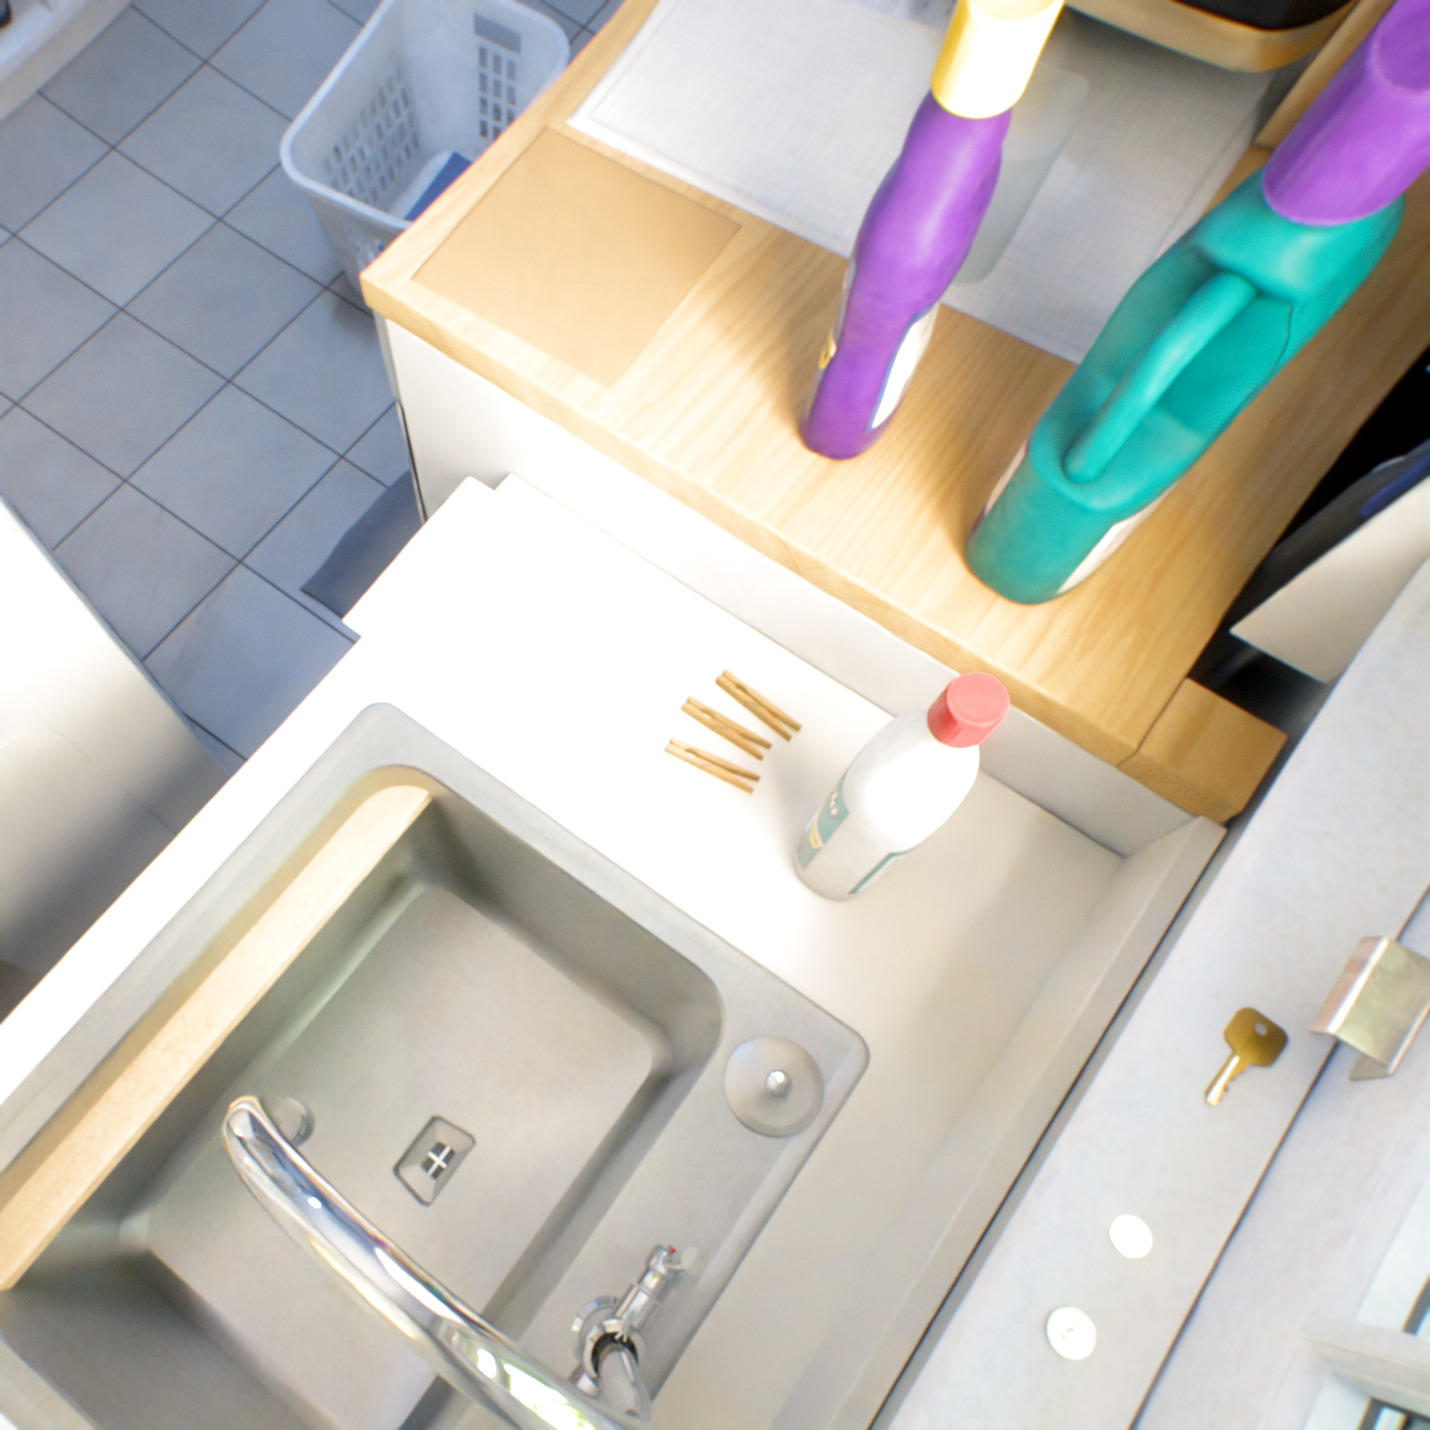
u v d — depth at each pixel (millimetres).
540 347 798
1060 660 713
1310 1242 420
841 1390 607
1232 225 522
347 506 1983
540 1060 1009
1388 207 520
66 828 1159
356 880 843
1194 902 673
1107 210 831
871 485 758
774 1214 720
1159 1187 467
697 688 845
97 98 2293
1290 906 507
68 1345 747
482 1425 680
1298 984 495
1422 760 529
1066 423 622
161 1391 781
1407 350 784
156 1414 746
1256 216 515
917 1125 738
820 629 806
